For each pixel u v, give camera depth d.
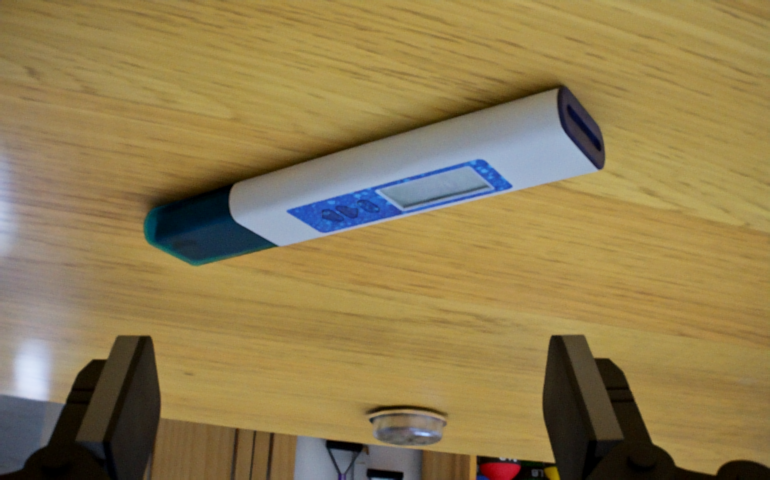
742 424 0.567
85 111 0.250
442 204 0.263
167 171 0.282
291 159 0.272
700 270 0.334
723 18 0.198
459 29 0.209
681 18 0.199
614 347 0.425
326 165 0.261
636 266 0.334
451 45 0.215
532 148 0.231
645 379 0.475
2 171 0.287
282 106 0.244
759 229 0.299
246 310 0.402
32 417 4.507
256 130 0.257
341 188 0.258
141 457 0.176
